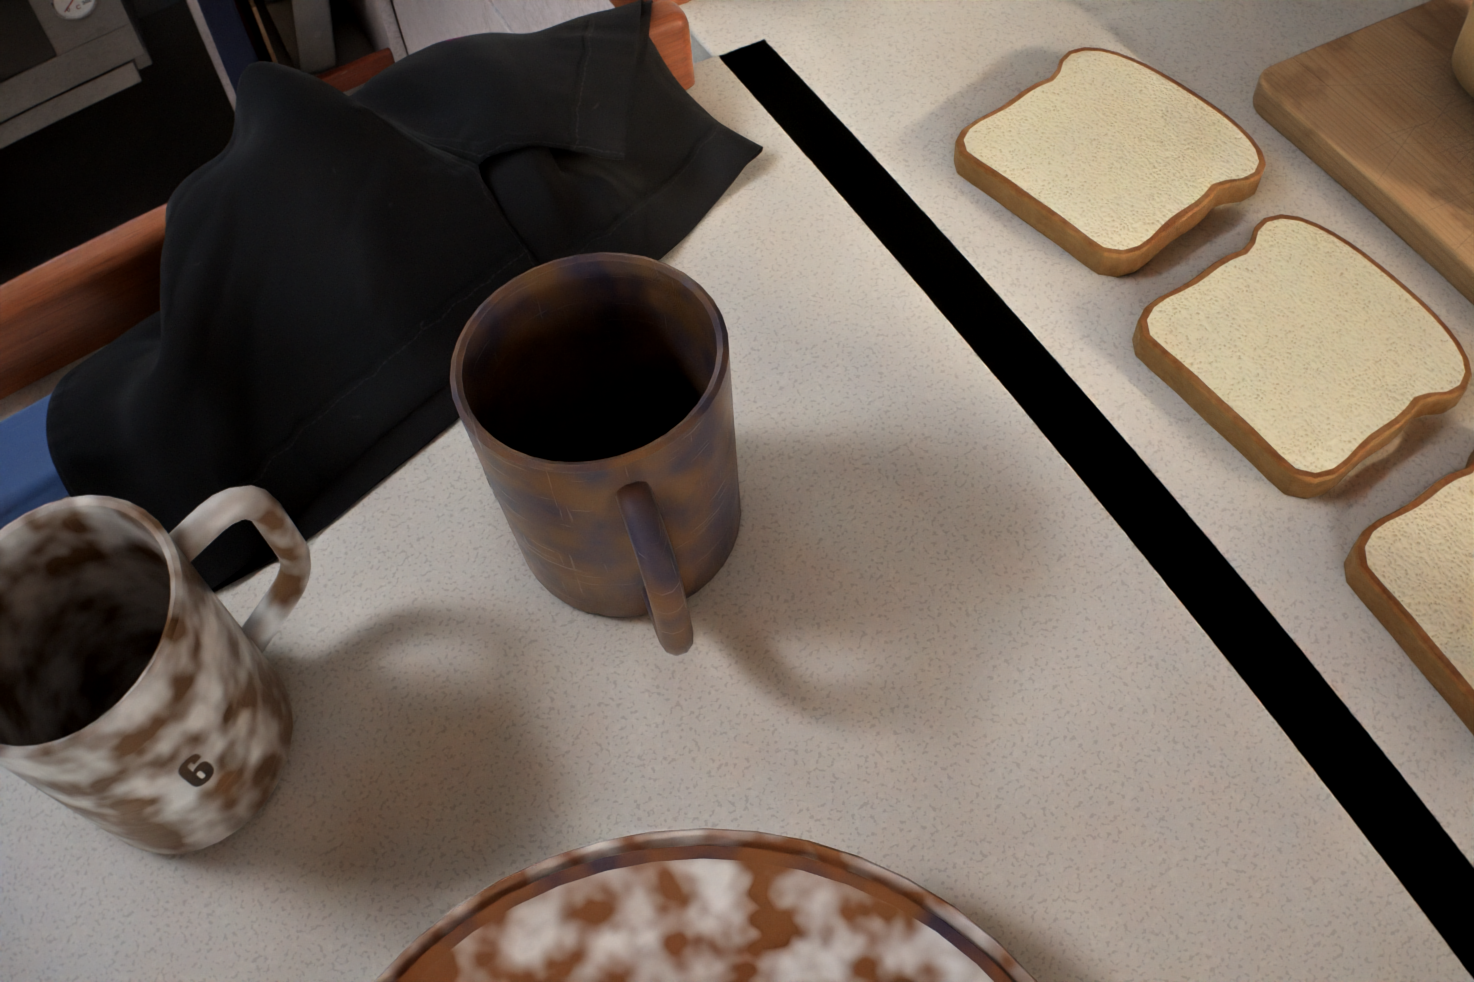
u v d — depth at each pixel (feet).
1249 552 1.413
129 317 1.557
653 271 1.224
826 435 1.489
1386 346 1.516
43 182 5.474
